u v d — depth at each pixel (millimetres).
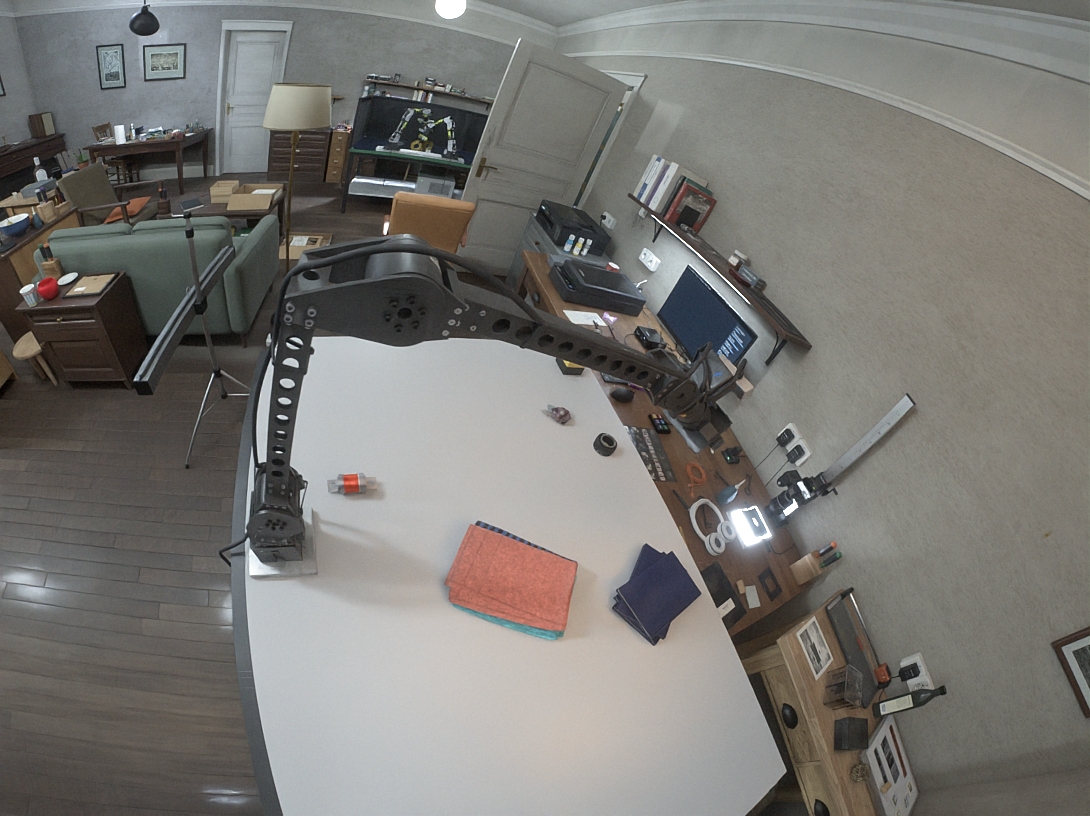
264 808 266
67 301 794
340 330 268
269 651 438
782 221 1336
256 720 355
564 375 1184
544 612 639
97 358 1053
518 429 968
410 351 1013
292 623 488
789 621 1283
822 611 947
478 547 681
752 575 1114
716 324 1476
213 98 2461
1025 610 430
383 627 553
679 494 1245
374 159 3752
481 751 462
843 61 799
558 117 2287
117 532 911
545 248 2478
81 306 833
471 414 945
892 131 744
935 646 677
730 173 1556
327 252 278
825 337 1222
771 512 1170
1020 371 518
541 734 511
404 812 347
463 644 585
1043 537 426
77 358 981
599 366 444
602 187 2655
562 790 444
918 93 589
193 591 981
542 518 822
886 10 502
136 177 2598
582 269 1931
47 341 820
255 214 2094
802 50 946
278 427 348
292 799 294
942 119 548
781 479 1130
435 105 3307
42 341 800
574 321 1748
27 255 702
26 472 727
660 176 1736
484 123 3672
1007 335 548
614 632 693
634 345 1811
